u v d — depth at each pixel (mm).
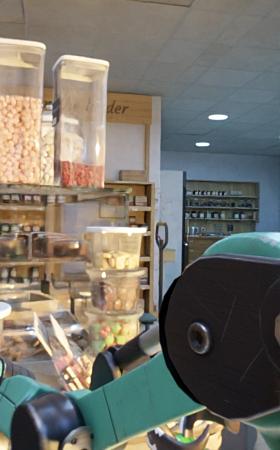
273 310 101
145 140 5815
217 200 10589
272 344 101
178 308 144
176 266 6916
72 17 3615
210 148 9961
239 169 10715
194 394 138
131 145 5779
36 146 958
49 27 3808
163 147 9935
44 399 293
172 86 5423
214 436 619
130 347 305
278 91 5552
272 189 10881
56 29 3850
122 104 5693
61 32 3910
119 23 3711
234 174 10690
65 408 285
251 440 2419
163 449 401
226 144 9411
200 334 136
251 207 10757
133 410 247
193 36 3945
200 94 5741
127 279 905
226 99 5956
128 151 5771
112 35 3955
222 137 8638
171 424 599
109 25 3752
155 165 5841
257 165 10805
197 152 10511
